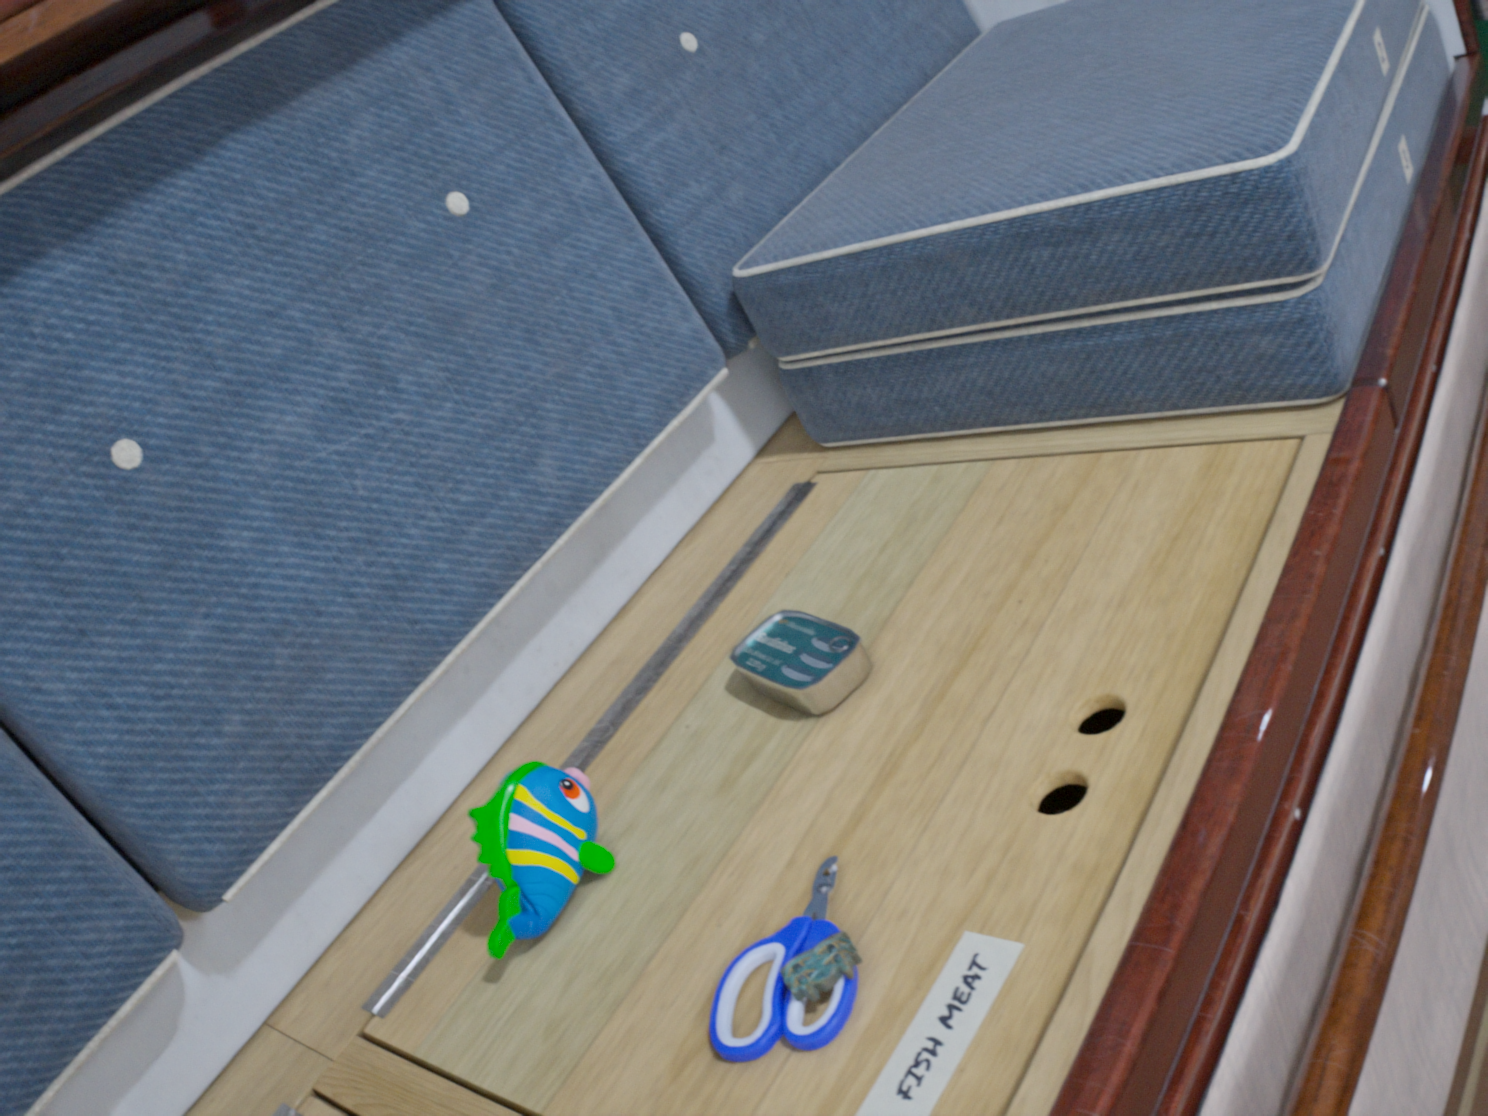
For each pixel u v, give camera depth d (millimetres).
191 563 795
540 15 1042
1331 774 686
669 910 776
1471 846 763
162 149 809
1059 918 634
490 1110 700
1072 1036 573
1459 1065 804
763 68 1220
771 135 1215
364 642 871
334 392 878
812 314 1079
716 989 703
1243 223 822
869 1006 644
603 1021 722
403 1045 780
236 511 820
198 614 794
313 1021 840
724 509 1194
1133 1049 527
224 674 801
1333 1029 559
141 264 793
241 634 812
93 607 749
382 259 916
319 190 886
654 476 1156
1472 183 1099
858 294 1039
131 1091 787
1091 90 1064
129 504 772
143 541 775
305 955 888
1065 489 956
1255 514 824
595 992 745
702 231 1137
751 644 933
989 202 943
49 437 742
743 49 1205
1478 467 824
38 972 697
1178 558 825
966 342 1024
